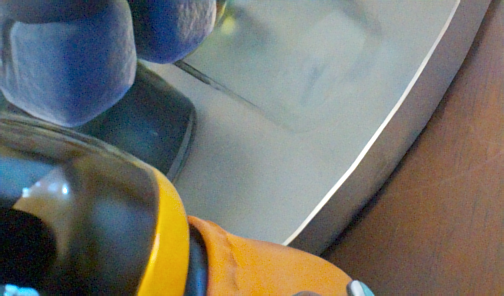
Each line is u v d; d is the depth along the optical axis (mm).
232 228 289
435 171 224
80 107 89
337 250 237
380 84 272
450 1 271
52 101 87
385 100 262
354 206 233
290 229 257
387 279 211
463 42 242
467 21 242
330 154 268
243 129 340
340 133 272
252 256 147
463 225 201
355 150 257
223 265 136
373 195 237
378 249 222
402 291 203
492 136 214
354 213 236
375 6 315
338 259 233
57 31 84
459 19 237
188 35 106
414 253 209
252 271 141
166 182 138
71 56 85
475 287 184
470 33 245
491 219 195
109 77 92
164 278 117
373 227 230
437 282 195
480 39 249
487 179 205
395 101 257
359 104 274
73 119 90
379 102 265
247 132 334
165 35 102
